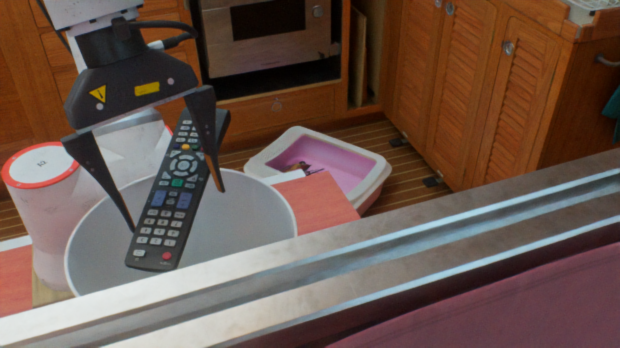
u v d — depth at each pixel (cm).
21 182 80.5
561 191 24.0
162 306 19.5
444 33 194.2
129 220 52.9
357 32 240.4
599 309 24.1
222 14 209.4
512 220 23.6
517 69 163.0
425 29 207.1
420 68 217.6
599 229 22.2
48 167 83.2
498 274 21.5
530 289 20.9
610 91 154.3
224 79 243.8
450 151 210.7
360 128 265.8
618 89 147.4
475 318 20.7
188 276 20.3
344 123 266.2
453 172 210.3
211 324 18.6
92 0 44.3
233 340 18.2
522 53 159.1
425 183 220.0
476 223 23.2
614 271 22.4
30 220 84.2
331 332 19.8
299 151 246.0
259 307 19.1
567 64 142.4
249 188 70.3
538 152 161.3
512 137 171.8
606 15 136.0
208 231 76.8
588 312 23.9
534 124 160.1
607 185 25.0
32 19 186.3
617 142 169.7
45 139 214.2
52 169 82.8
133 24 46.2
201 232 76.8
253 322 18.7
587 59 143.6
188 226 52.9
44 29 189.6
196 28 229.8
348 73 261.5
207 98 53.5
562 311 23.1
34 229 85.4
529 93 159.6
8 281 96.1
